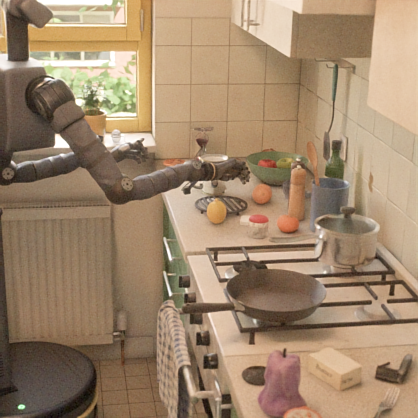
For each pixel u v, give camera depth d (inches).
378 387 67.44
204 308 71.58
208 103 128.93
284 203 111.45
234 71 127.92
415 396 66.28
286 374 61.96
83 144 95.89
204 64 126.78
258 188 109.95
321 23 88.19
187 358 81.76
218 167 108.12
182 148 130.66
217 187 113.37
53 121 95.53
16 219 125.97
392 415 63.61
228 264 88.21
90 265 130.71
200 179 107.57
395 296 84.82
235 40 126.34
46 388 112.71
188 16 124.26
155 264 136.86
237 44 126.59
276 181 117.30
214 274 89.03
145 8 126.28
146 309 139.33
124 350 140.69
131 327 139.99
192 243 96.73
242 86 128.93
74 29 124.57
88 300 132.55
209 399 79.42
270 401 62.63
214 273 89.28
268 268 90.63
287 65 129.01
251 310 74.47
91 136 96.43
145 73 129.59
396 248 92.93
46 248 128.57
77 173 129.49
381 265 92.52
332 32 88.72
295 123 132.41
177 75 126.65
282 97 130.60
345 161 109.56
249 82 128.90
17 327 132.19
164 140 129.74
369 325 75.76
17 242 127.25
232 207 109.36
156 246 135.82
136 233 134.48
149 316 139.86
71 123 95.77
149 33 127.64
